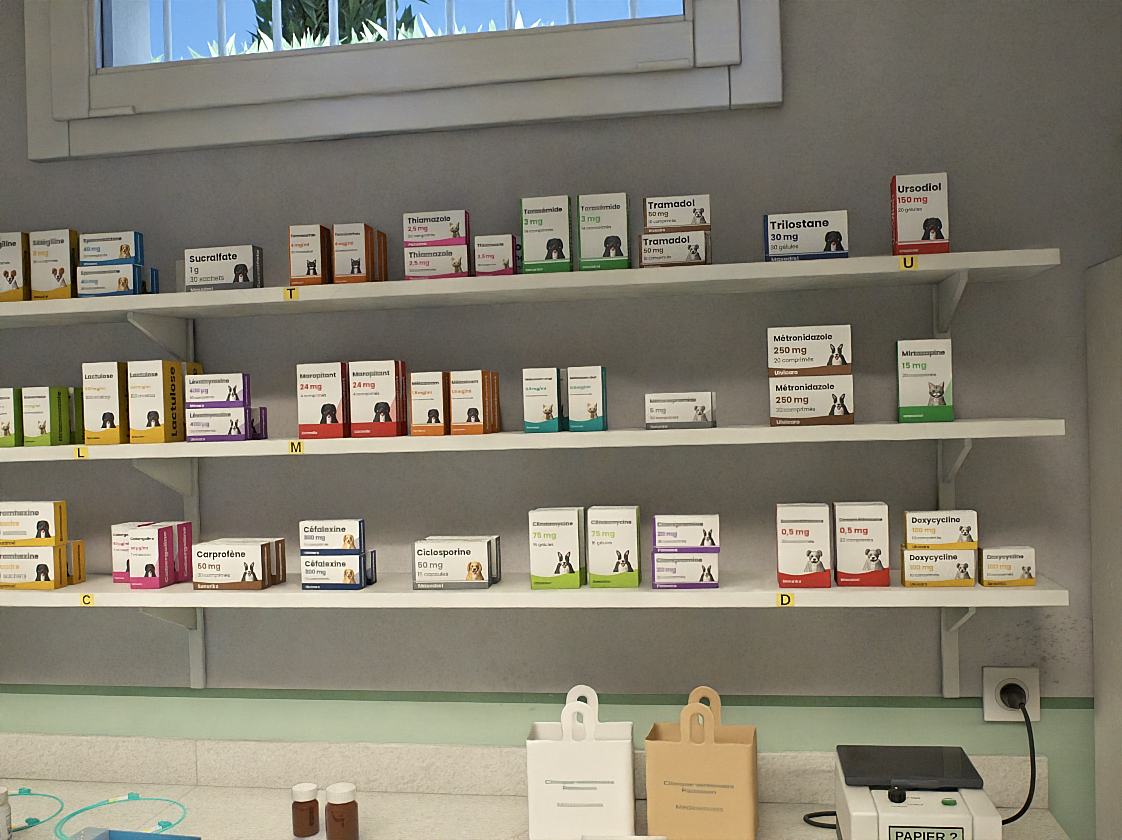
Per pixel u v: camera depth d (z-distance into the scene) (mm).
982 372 1665
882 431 1485
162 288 1883
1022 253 1451
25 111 1921
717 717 1634
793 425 1532
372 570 1688
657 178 1741
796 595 1507
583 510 1621
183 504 1883
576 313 1766
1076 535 1647
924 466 1681
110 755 1894
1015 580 1490
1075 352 1642
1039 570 1656
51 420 1731
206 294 1642
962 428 1468
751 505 1725
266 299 1627
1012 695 1620
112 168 1895
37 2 1879
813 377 1525
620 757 1572
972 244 1664
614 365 1757
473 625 1803
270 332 1852
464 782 1790
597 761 1576
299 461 1847
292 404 1848
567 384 1652
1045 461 1652
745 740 1625
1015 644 1664
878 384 1691
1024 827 1575
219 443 1643
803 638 1716
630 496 1757
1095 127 1632
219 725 1879
